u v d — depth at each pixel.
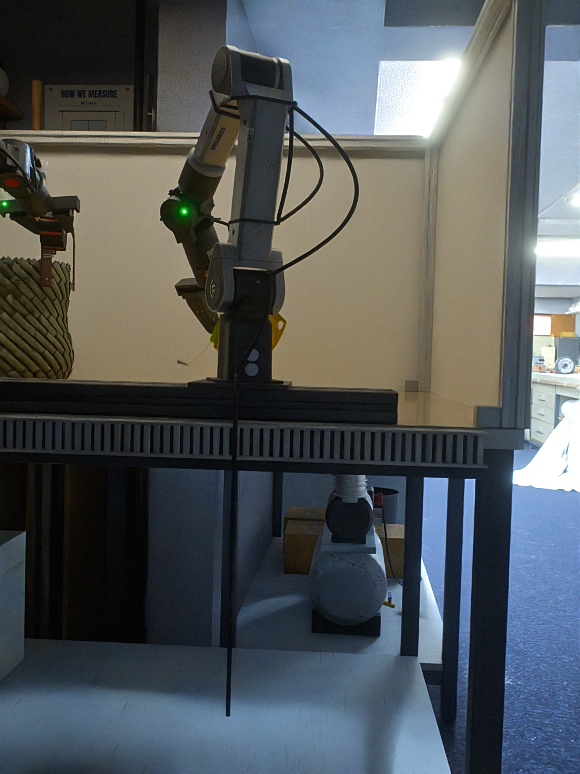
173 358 2.035
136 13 2.404
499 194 1.205
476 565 1.032
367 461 0.985
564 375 7.640
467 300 1.465
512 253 0.996
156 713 1.631
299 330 2.015
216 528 2.186
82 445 1.007
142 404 1.041
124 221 2.028
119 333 2.040
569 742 2.043
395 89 4.084
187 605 2.164
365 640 2.283
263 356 1.039
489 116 1.303
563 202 6.889
